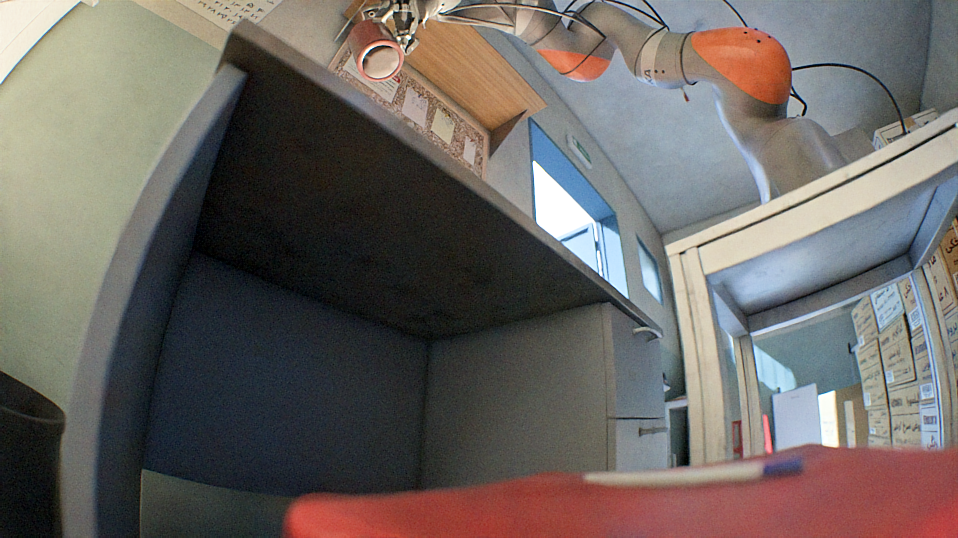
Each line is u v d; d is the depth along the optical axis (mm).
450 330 847
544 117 2204
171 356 454
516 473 607
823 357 2337
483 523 104
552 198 9001
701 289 337
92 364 109
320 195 394
